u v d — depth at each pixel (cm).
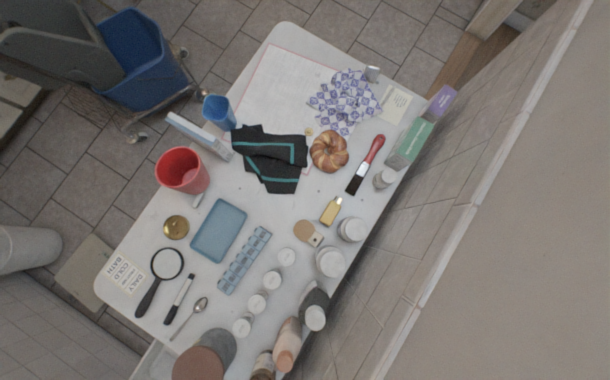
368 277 55.9
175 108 152.3
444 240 35.6
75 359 113.2
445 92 63.0
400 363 30.6
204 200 70.7
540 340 18.0
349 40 157.1
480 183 35.8
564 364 15.9
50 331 118.3
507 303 22.1
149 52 138.2
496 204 31.4
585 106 27.1
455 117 65.9
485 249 28.5
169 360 110.3
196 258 68.8
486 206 33.0
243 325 59.9
